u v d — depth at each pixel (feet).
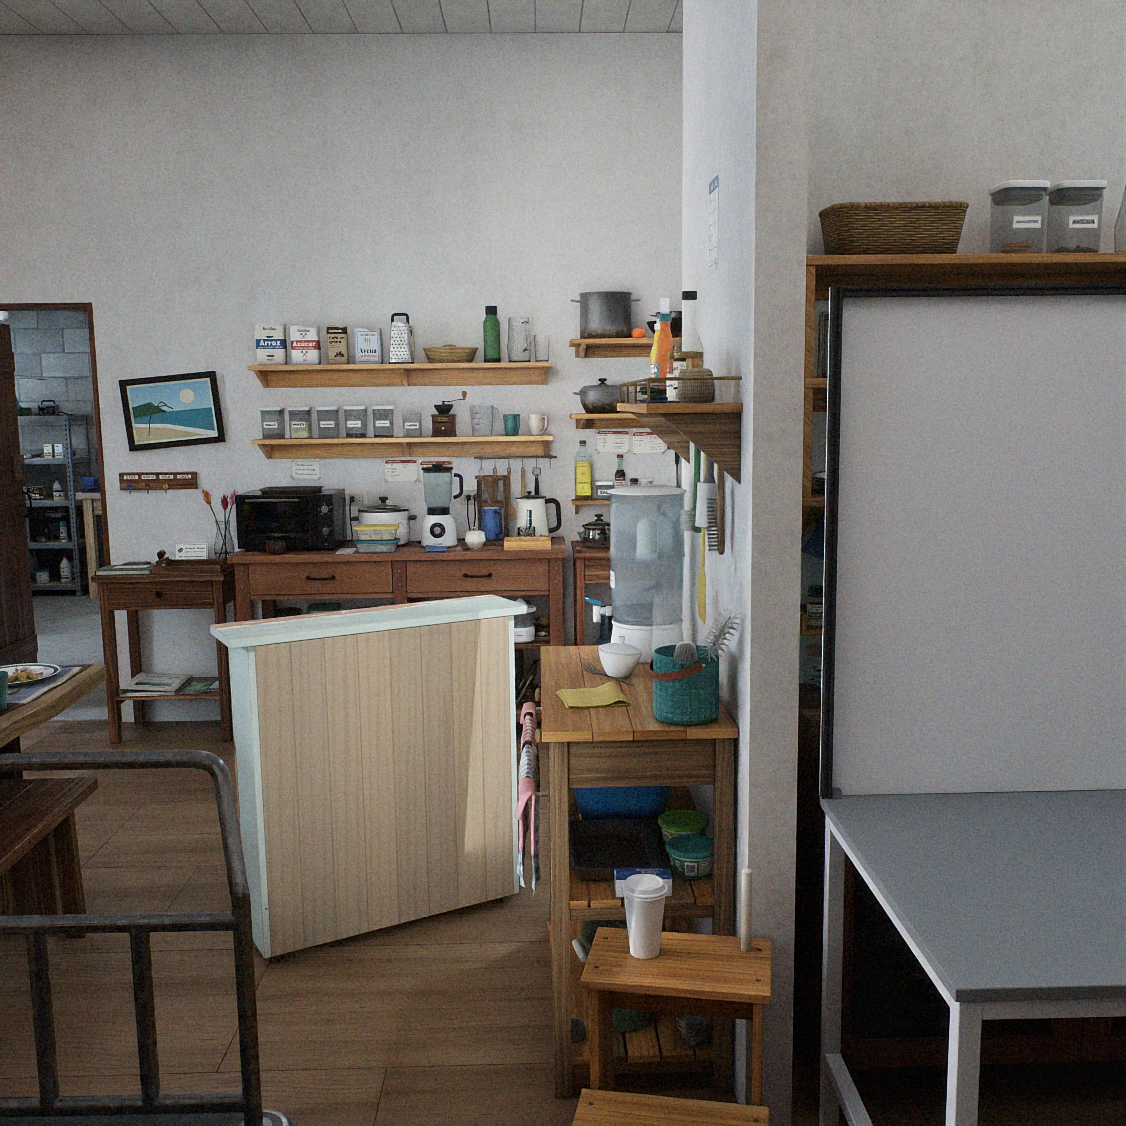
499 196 17.173
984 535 7.181
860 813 7.079
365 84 16.884
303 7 15.647
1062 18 8.320
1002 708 7.348
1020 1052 7.980
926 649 7.279
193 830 13.488
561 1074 8.167
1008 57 8.349
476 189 17.148
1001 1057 7.981
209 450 17.590
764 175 6.926
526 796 7.950
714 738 7.789
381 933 10.802
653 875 7.326
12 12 15.702
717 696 7.972
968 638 7.275
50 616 27.477
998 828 6.805
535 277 17.361
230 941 10.678
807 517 8.724
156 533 17.751
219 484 17.670
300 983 9.886
